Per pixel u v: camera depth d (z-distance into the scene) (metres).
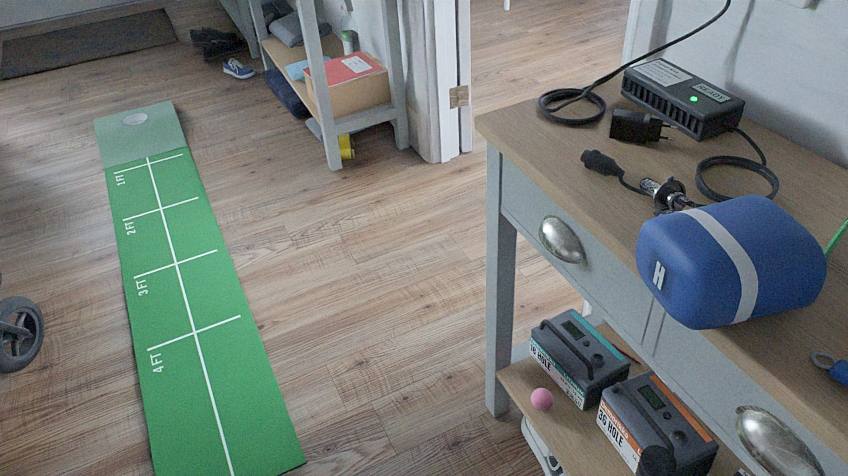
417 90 2.060
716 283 0.564
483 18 3.135
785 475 0.597
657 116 0.916
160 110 2.532
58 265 1.912
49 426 1.479
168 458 1.388
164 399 1.507
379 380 1.515
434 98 2.040
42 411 1.512
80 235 2.016
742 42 0.899
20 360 1.574
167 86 2.780
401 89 2.134
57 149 2.428
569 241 0.839
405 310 1.682
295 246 1.909
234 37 3.088
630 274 0.756
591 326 1.274
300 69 2.415
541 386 1.272
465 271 1.781
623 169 0.832
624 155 0.856
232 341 1.631
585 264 0.838
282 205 2.070
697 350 0.689
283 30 2.535
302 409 1.467
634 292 0.761
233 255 1.896
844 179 0.786
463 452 1.359
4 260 1.945
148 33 3.229
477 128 0.964
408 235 1.915
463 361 1.542
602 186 0.807
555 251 0.852
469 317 1.649
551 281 1.730
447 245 1.869
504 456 1.346
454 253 1.841
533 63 2.731
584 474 1.127
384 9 1.955
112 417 1.486
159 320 1.704
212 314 1.708
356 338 1.619
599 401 1.223
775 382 0.575
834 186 0.777
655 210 0.744
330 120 2.082
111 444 1.431
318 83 1.987
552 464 1.271
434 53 1.944
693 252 0.582
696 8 0.952
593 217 0.762
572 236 0.841
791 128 0.873
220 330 1.662
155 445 1.414
